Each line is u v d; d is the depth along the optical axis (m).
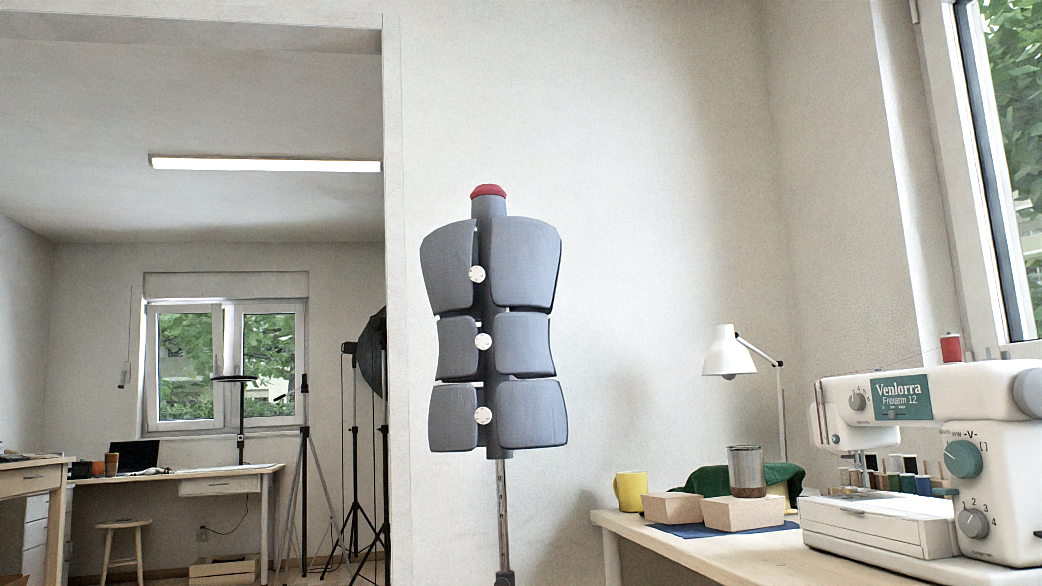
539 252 1.522
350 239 5.465
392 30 1.993
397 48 1.986
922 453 1.583
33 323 4.809
